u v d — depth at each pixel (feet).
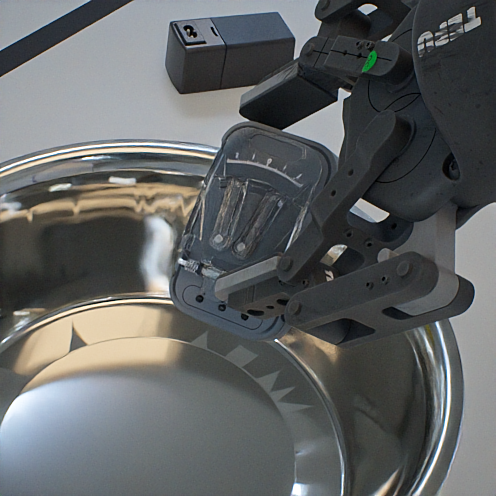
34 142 2.472
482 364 2.143
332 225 1.122
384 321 1.080
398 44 1.164
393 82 1.129
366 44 1.163
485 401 2.074
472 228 2.440
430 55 0.980
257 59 2.672
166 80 2.710
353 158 1.117
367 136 1.099
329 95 1.335
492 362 2.150
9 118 2.524
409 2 1.214
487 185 1.014
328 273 1.173
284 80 1.323
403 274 1.007
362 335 1.124
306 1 3.070
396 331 1.100
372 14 1.334
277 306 1.225
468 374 2.119
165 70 2.741
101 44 2.790
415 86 1.113
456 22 0.960
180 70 2.630
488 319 2.236
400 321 1.076
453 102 0.969
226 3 3.010
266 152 1.355
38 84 2.633
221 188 1.369
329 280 1.167
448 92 0.969
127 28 2.859
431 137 1.062
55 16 2.859
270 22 2.710
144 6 2.947
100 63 2.728
